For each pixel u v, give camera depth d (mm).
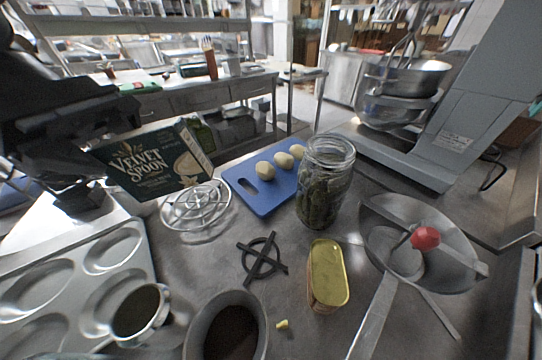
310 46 4695
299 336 287
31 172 170
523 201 447
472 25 1799
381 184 564
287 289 337
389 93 533
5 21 146
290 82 1722
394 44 6231
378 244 403
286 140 716
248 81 1584
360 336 222
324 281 278
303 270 363
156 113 1268
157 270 359
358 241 409
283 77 1789
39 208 634
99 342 268
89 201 606
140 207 425
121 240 405
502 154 694
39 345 274
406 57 650
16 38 873
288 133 2138
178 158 215
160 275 352
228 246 399
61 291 317
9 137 154
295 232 427
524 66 356
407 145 734
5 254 512
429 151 546
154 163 212
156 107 1250
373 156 626
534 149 611
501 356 239
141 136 193
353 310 314
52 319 294
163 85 1322
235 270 361
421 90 509
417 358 270
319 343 281
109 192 376
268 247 398
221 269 362
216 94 1472
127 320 238
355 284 345
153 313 285
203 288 336
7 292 316
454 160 508
